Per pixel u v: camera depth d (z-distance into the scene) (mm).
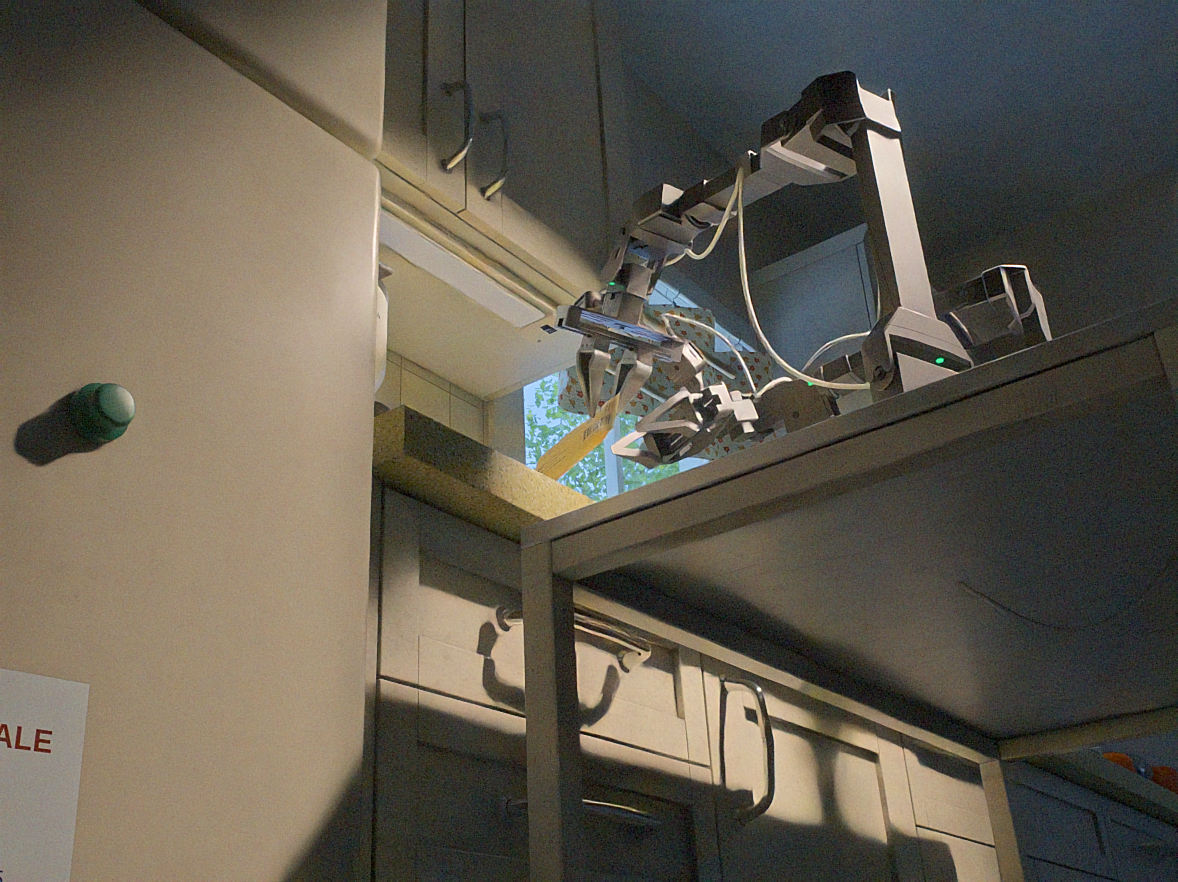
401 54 1606
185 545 684
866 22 2879
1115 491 864
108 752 608
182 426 709
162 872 611
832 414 1545
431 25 1673
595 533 862
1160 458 820
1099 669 1260
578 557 864
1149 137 3295
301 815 690
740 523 813
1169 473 842
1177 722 1395
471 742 900
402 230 1589
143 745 624
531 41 1910
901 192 1101
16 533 605
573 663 861
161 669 647
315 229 857
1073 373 694
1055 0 2850
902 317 1012
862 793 1409
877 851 1393
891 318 1008
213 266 768
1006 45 2968
